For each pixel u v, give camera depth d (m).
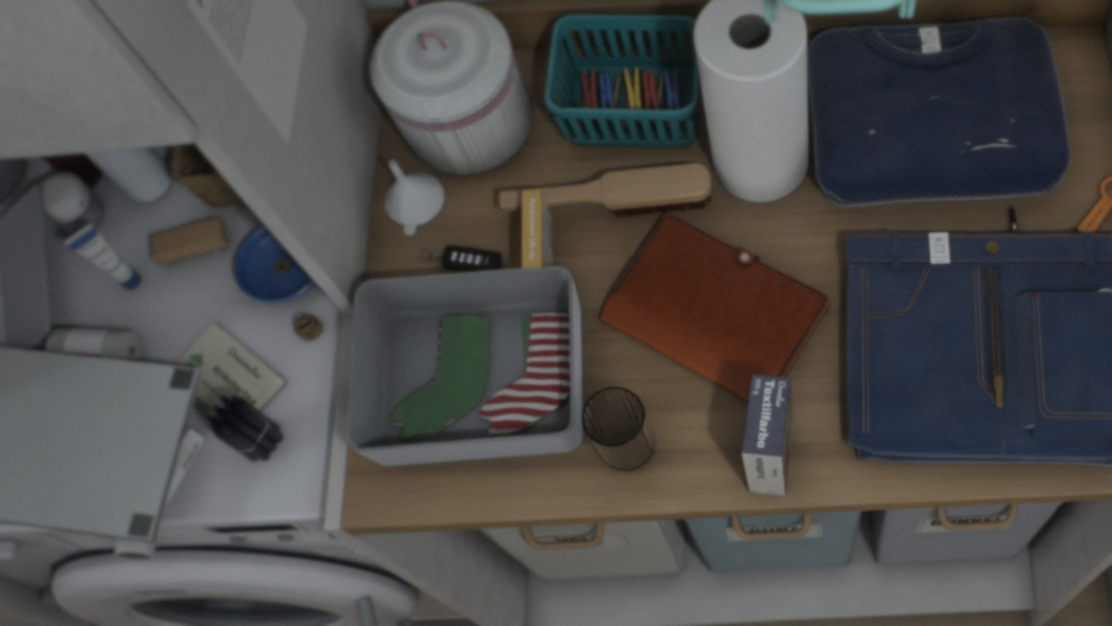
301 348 1.310
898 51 1.333
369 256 1.310
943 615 2.057
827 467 1.224
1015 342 1.226
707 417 1.244
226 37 0.980
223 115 0.976
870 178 1.286
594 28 1.330
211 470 1.262
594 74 1.362
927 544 1.870
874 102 1.312
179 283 1.339
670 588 2.006
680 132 1.361
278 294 1.323
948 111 1.307
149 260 1.349
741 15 1.139
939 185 1.290
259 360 1.301
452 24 1.250
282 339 1.314
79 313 1.327
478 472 1.224
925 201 1.331
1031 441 1.189
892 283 1.250
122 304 1.330
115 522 1.187
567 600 2.000
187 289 1.336
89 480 1.200
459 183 1.341
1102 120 1.367
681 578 2.012
